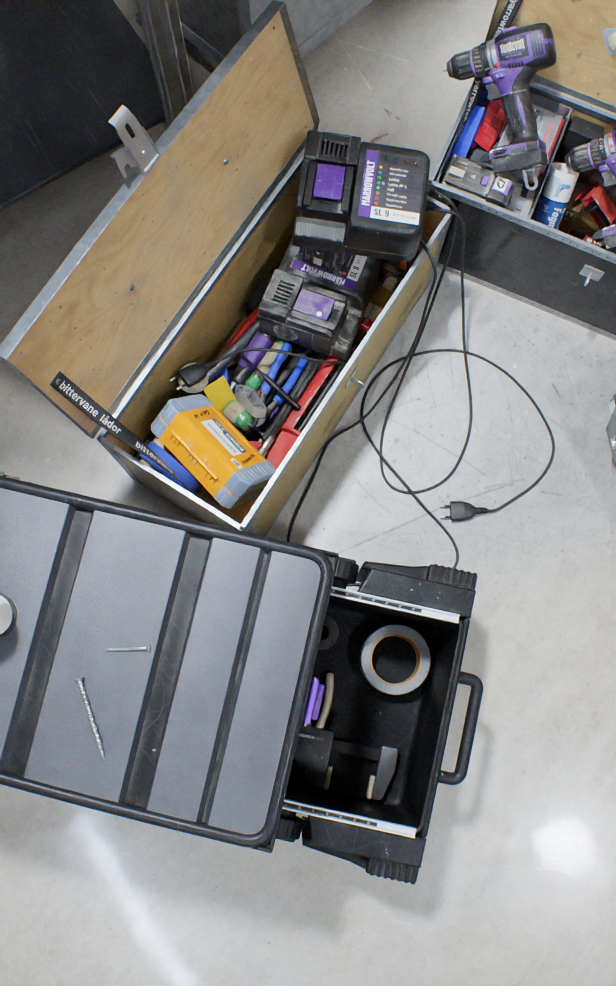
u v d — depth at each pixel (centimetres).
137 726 92.5
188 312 128.8
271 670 93.8
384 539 147.4
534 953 133.0
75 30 142.4
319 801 121.1
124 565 96.1
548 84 137.5
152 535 96.8
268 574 96.0
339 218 125.3
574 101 137.8
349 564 120.0
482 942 133.3
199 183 117.2
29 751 92.0
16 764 92.4
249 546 96.7
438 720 117.4
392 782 134.4
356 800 130.7
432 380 153.7
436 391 153.2
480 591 145.7
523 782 138.9
